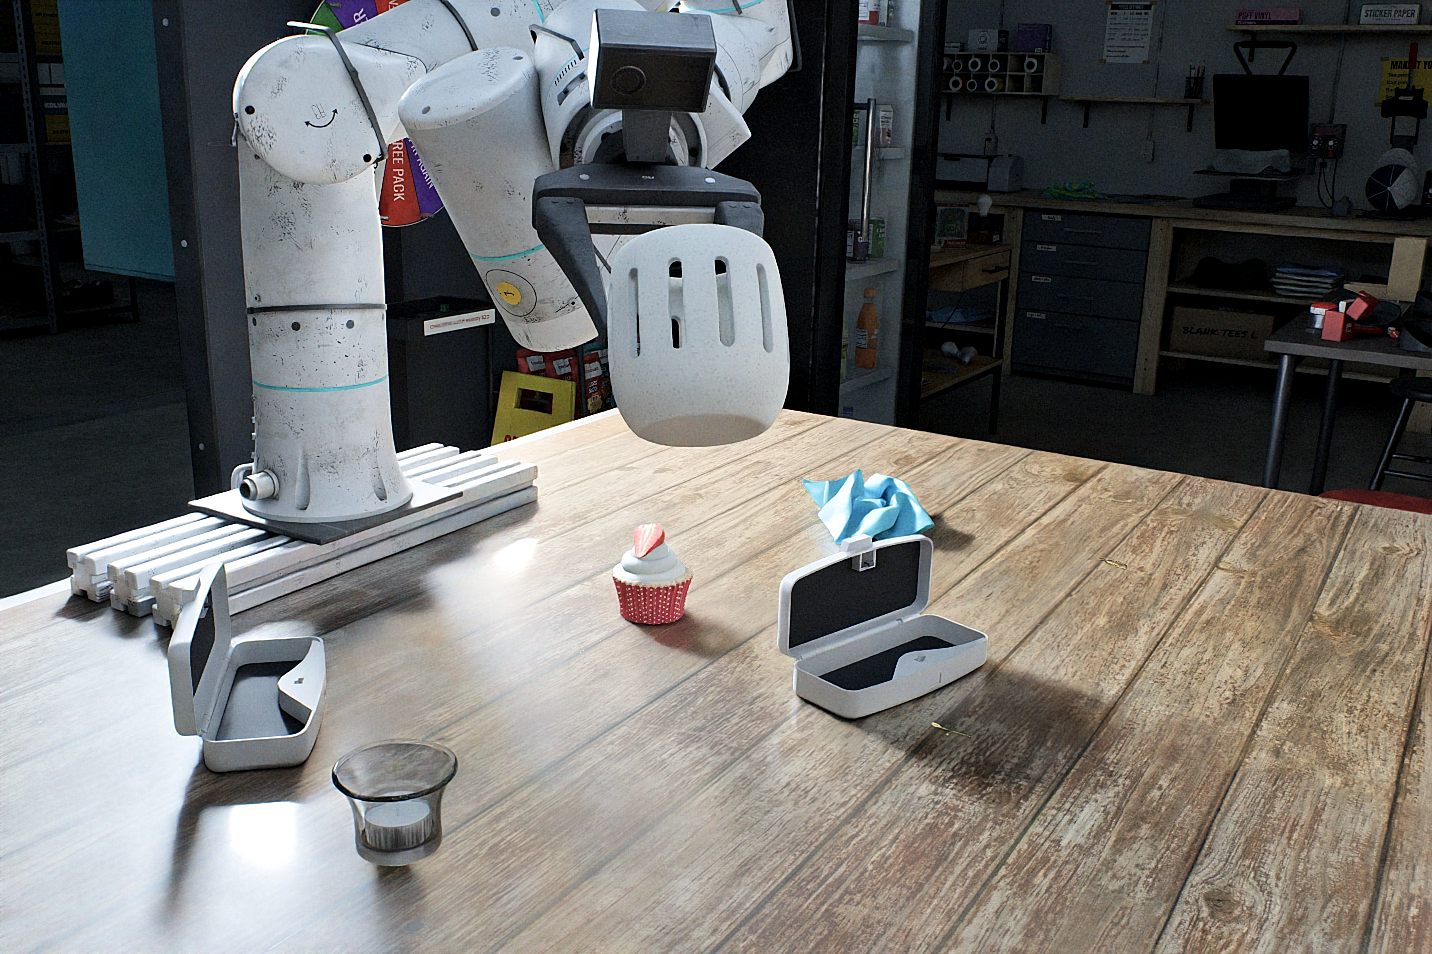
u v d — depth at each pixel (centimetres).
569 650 103.5
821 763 87.0
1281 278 555.9
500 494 136.9
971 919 70.7
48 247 648.0
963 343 696.3
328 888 71.8
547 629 107.5
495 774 84.4
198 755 85.6
